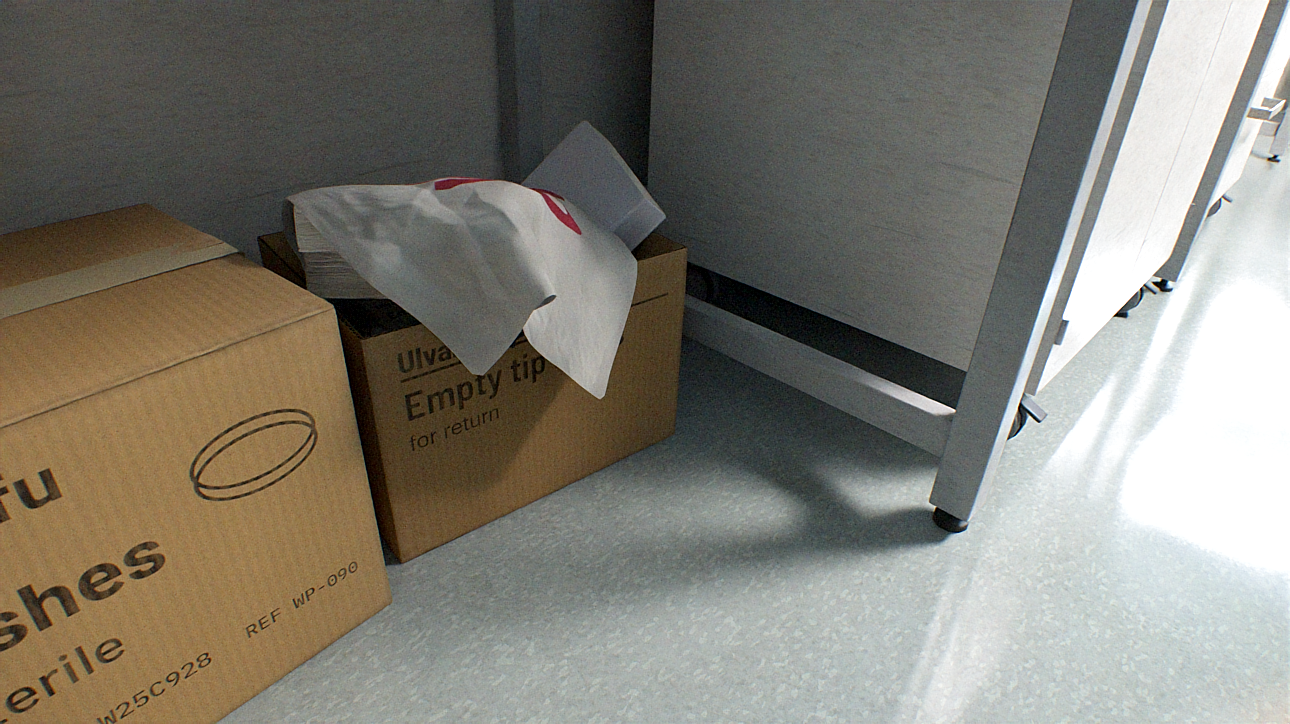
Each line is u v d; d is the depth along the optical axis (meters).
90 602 0.395
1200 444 0.830
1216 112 0.931
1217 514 0.722
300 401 0.459
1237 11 0.784
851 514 0.706
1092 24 0.471
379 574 0.566
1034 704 0.529
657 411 0.771
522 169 0.972
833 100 0.782
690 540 0.667
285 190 0.802
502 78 0.932
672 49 0.912
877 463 0.778
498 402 0.622
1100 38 0.470
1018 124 0.660
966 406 0.629
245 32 0.715
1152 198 0.810
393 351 0.536
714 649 0.564
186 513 0.423
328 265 0.547
